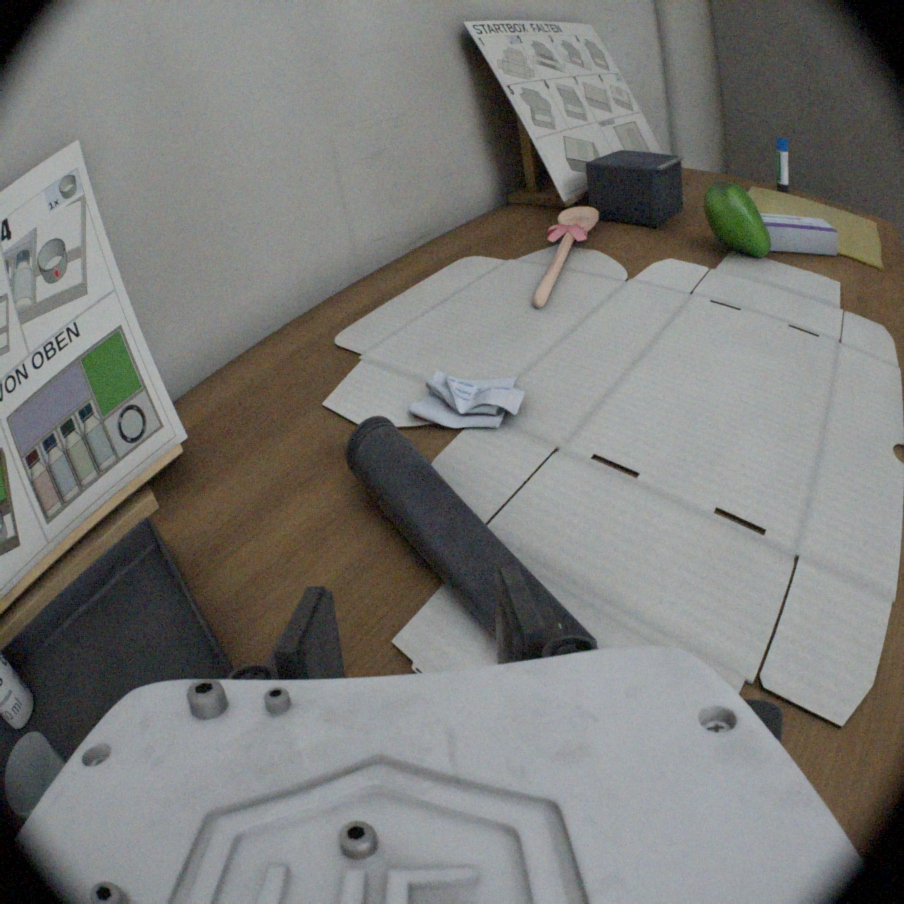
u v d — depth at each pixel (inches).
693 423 12.39
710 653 7.77
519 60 27.37
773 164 41.04
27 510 12.05
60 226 13.16
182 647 10.06
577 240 22.50
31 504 12.16
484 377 16.02
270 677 4.02
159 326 19.46
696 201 27.91
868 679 6.01
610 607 9.09
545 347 16.71
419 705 2.45
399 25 23.31
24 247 12.27
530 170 31.23
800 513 9.31
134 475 14.50
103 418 14.01
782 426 11.47
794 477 10.11
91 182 15.13
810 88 33.01
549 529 10.89
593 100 31.26
